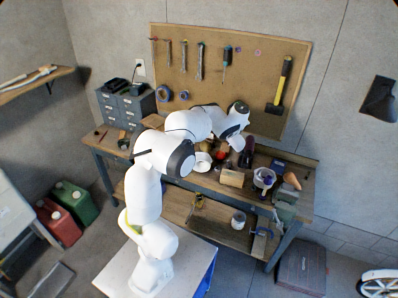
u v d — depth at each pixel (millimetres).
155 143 589
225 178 1194
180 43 1216
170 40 1226
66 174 1929
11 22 1108
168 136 610
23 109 1392
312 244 1734
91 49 1543
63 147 1817
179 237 1100
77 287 1496
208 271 1233
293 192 1079
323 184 1408
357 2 775
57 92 1609
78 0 1323
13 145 1393
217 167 1328
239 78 1199
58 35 1455
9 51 1173
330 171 1327
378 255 1558
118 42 1410
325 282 1491
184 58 1263
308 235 1766
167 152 570
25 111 1411
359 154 1176
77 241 1785
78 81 1761
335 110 1097
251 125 1348
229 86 1253
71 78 1688
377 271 1254
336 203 1453
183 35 1179
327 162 1300
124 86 1517
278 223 964
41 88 1473
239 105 899
